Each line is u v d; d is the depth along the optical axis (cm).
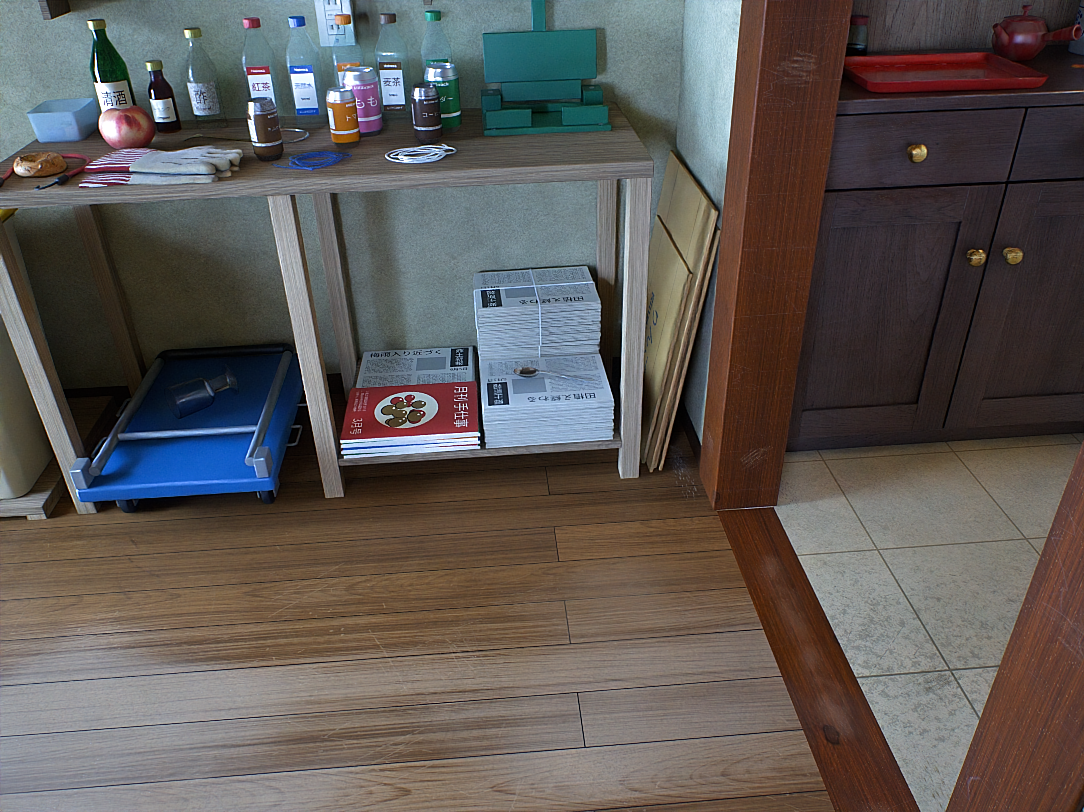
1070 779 69.7
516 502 185.7
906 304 177.4
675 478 191.5
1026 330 182.9
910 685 142.7
